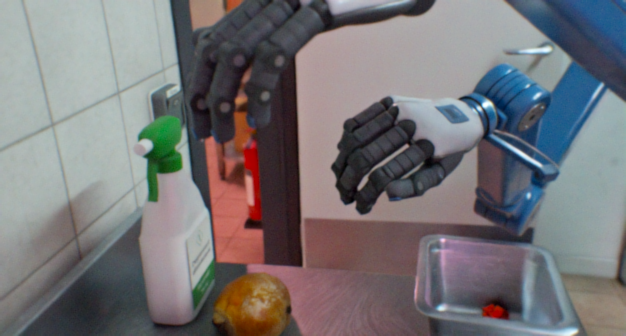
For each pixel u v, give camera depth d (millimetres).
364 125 660
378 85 1918
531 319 705
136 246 819
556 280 643
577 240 2356
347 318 735
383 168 624
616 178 2235
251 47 427
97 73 756
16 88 611
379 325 722
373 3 434
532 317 702
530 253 707
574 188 2275
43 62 651
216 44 445
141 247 690
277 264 2300
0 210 596
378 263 2184
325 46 1886
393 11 447
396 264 2177
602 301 2241
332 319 733
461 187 2029
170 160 676
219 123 442
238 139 3343
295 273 834
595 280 2371
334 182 2073
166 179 681
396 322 727
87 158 740
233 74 429
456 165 673
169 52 969
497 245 716
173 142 677
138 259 828
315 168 2060
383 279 817
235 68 428
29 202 637
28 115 630
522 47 1825
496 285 730
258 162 2137
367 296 779
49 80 662
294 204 2182
